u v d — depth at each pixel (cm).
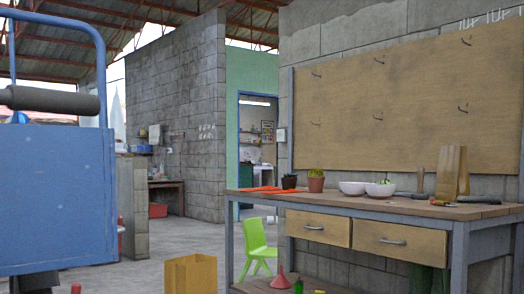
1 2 814.7
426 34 214.2
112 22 935.9
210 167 668.7
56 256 129.4
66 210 130.0
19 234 122.9
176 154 757.3
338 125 260.4
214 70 642.9
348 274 264.6
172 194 778.4
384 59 231.9
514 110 182.7
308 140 281.5
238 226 639.3
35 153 123.6
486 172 193.4
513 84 182.4
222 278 358.6
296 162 291.9
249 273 374.5
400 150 227.6
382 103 234.6
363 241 184.5
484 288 199.4
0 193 119.2
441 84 207.5
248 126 1117.0
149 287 333.0
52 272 200.0
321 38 269.7
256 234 351.8
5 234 120.8
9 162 119.9
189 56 700.0
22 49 1008.5
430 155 214.3
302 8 281.3
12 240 122.0
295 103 289.2
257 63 678.8
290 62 293.6
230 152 662.3
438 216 155.3
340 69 256.5
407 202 185.2
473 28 194.0
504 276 192.5
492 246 174.4
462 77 199.2
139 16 920.5
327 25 265.1
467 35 196.3
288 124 293.0
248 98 1109.6
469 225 151.0
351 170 257.2
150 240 527.2
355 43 249.1
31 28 919.5
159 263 410.1
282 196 223.0
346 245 192.2
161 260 422.4
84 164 132.0
